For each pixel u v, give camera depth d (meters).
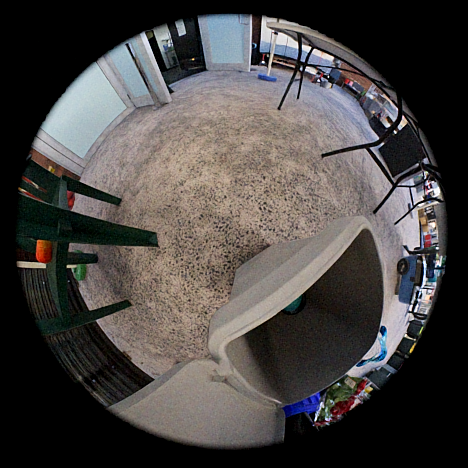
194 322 0.443
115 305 0.357
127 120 0.715
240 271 0.345
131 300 0.460
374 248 0.080
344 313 0.164
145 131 0.624
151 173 0.550
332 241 0.085
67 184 0.162
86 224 0.171
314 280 0.077
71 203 0.576
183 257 0.484
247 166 0.529
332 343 0.137
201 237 0.492
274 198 0.503
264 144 0.547
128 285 0.472
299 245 0.190
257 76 0.775
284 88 0.696
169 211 0.513
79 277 0.417
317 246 0.097
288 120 0.582
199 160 0.544
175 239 0.495
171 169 0.545
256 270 0.228
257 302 0.084
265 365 0.137
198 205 0.511
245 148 0.545
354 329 0.119
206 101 0.645
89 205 0.563
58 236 0.077
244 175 0.523
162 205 0.519
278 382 0.103
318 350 0.145
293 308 0.303
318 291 0.272
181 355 0.411
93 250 0.508
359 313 0.116
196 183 0.526
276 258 0.213
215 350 0.074
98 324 0.424
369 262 0.092
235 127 0.573
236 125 0.576
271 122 0.577
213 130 0.575
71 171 0.470
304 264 0.088
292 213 0.492
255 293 0.098
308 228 0.481
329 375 0.065
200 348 0.419
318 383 0.061
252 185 0.515
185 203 0.515
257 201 0.504
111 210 0.536
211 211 0.505
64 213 0.095
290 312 0.319
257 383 0.073
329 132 0.570
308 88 0.744
